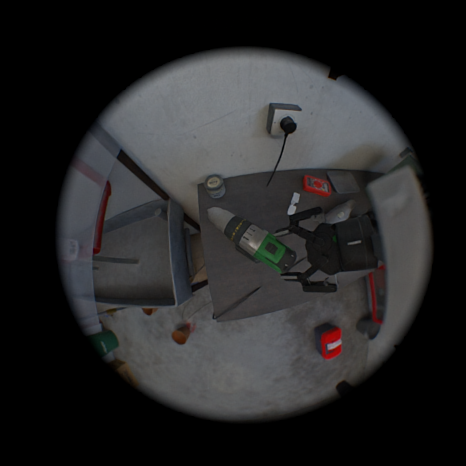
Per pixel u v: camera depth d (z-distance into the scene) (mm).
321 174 527
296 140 370
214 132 300
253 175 518
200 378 904
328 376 855
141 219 617
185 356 986
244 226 226
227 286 409
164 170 386
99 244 226
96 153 185
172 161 361
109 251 580
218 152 382
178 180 464
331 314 1102
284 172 524
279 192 496
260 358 998
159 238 601
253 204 482
